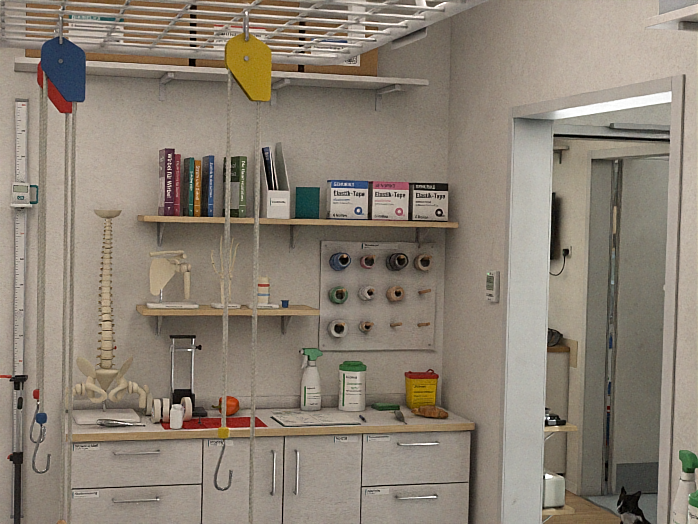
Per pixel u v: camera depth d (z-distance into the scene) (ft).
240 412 15.967
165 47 8.118
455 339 16.563
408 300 16.814
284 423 15.059
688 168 10.917
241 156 15.362
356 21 6.884
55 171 15.490
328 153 16.468
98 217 15.666
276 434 14.881
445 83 16.883
